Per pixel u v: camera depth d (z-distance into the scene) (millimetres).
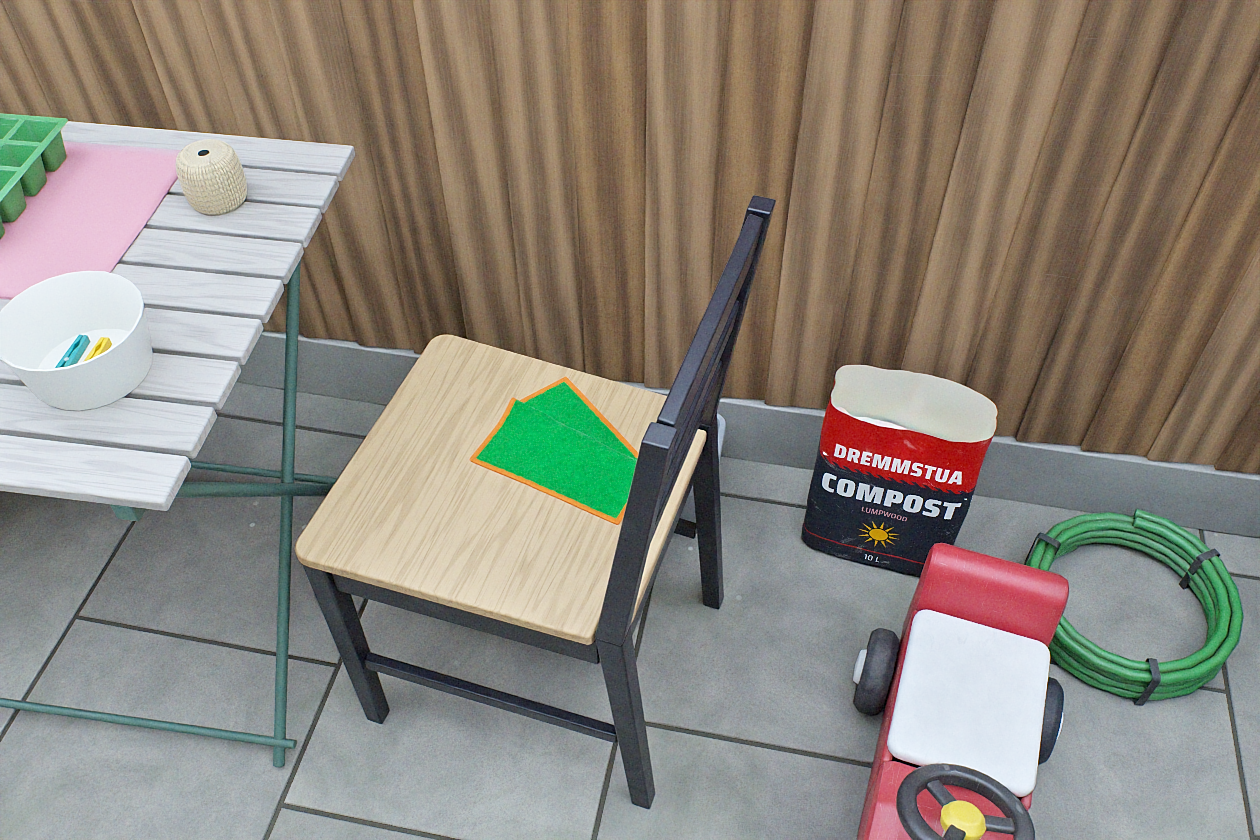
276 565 1891
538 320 1884
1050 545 1827
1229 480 1830
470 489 1429
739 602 1840
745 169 1575
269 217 1375
